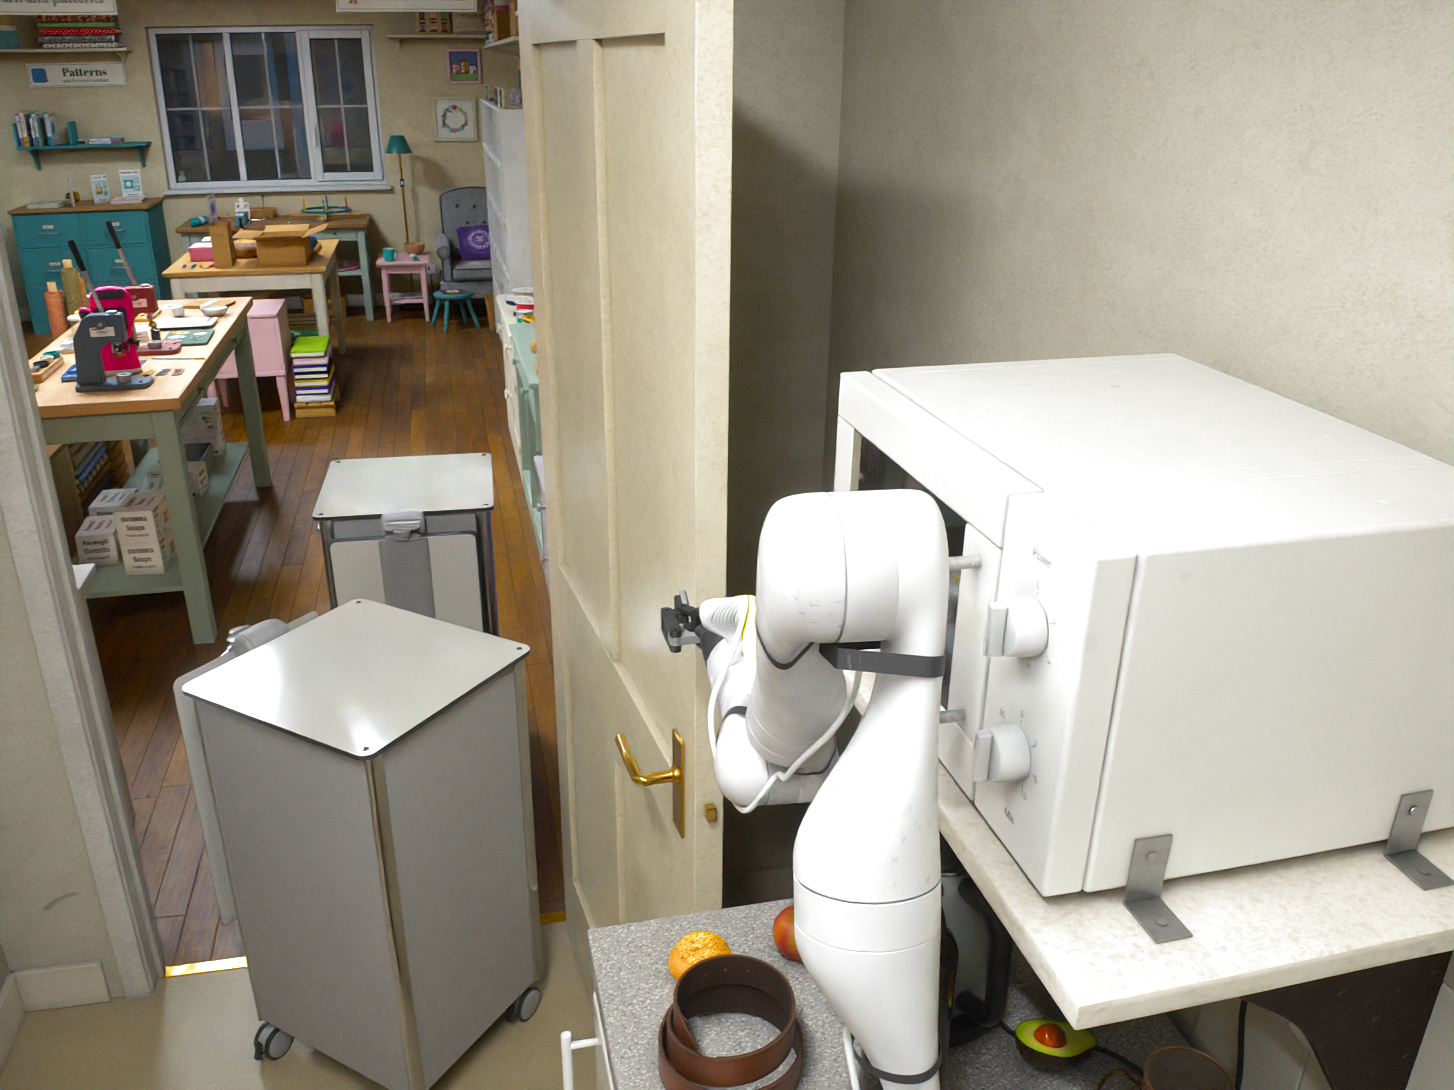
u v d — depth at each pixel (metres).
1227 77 1.087
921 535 0.656
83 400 3.670
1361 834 0.825
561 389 2.054
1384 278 0.924
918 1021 0.696
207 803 2.238
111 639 4.086
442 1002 2.171
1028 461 0.836
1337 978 0.877
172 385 3.841
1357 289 0.954
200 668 2.161
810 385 2.321
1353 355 0.965
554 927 2.733
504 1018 2.471
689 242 1.224
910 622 0.664
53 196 8.902
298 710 1.962
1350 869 0.826
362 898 2.002
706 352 1.255
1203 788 0.770
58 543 2.154
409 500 2.911
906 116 1.837
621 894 2.049
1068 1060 1.184
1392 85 0.895
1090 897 0.800
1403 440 0.920
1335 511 0.744
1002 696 0.810
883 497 0.675
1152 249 1.232
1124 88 1.255
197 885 2.863
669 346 1.341
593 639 1.987
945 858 1.199
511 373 5.870
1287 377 1.047
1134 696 0.725
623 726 1.839
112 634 4.122
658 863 1.779
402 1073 2.139
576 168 1.733
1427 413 0.893
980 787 0.859
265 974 2.269
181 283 6.719
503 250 7.099
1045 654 0.745
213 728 2.052
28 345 8.386
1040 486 0.796
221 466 5.170
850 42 2.049
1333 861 0.835
